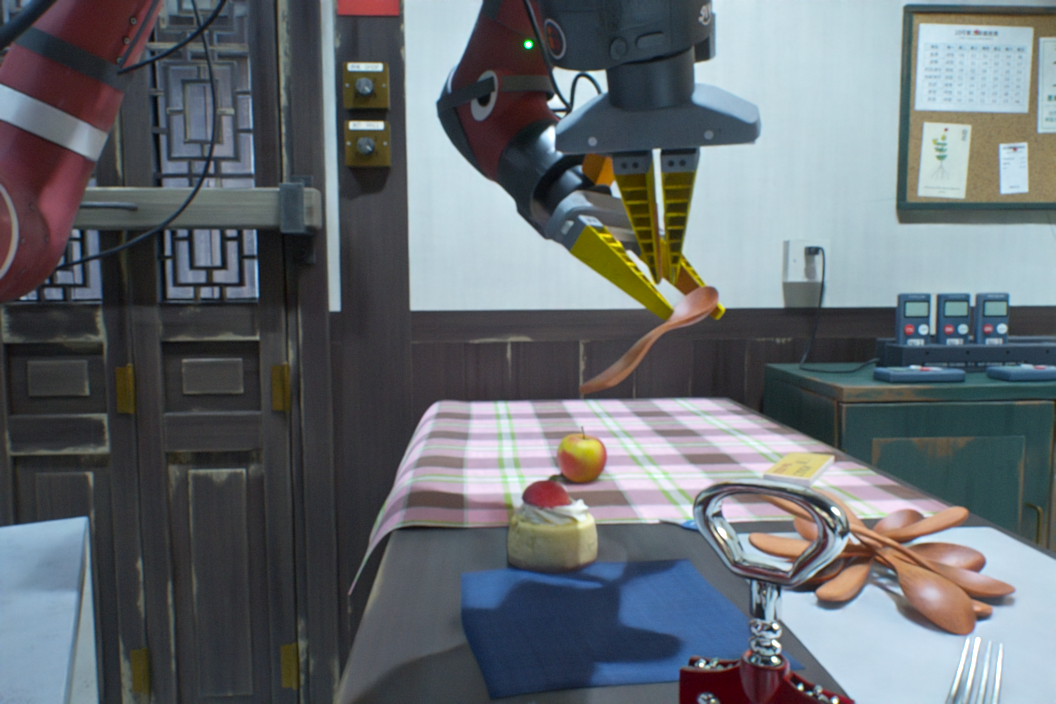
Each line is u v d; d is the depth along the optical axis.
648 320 1.615
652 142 0.512
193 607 1.615
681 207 0.554
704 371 1.633
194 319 1.549
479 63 0.718
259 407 1.587
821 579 0.606
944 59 1.593
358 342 1.580
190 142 1.525
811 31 1.584
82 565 0.764
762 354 1.637
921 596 0.551
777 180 1.606
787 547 0.622
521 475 0.968
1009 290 1.658
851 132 1.607
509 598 0.599
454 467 1.012
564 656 0.506
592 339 1.612
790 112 1.596
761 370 1.640
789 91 1.592
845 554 0.625
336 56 1.528
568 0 0.437
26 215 0.708
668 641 0.527
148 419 1.560
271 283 1.552
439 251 1.577
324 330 1.562
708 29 0.471
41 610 0.643
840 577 0.610
